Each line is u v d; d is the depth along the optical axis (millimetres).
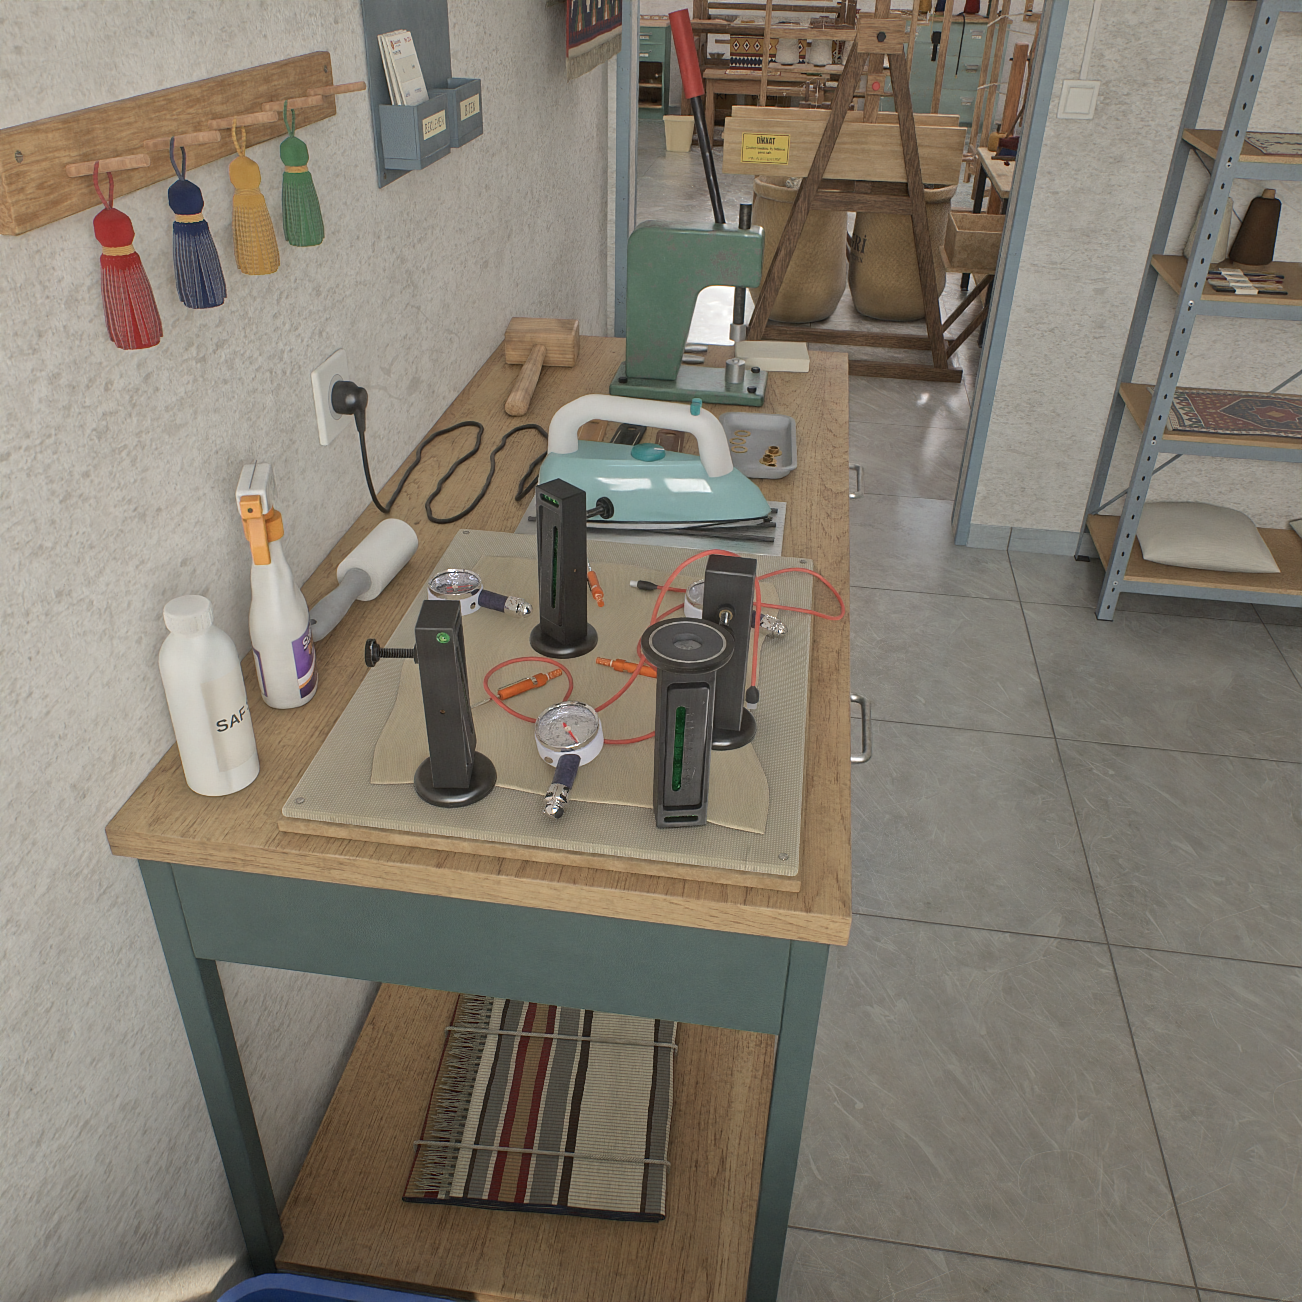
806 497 1504
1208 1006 1890
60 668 865
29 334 794
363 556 1233
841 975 1928
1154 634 2882
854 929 2017
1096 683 2690
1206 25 2529
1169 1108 1725
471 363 1861
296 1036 1397
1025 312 2918
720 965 934
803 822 946
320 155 1227
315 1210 1329
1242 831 2259
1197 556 2853
